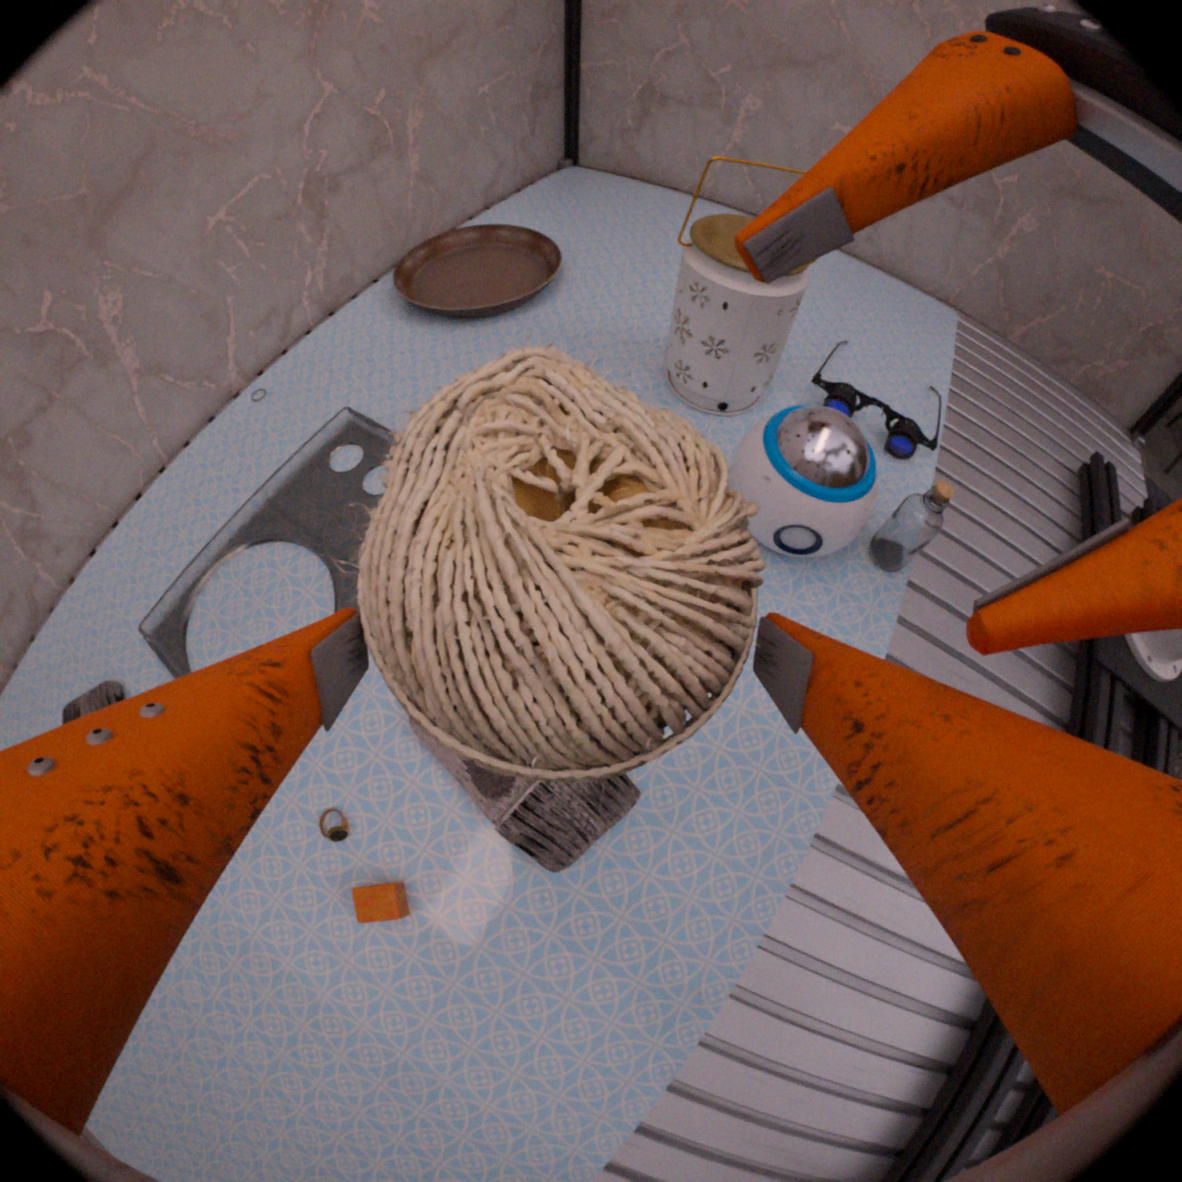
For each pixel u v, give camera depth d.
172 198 0.320
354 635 0.095
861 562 0.433
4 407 0.275
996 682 0.399
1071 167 0.360
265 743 0.062
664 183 0.750
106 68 0.175
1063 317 0.530
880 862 0.329
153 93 0.230
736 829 0.340
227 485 0.460
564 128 0.718
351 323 0.565
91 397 0.358
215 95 0.281
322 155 0.427
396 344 0.544
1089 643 0.387
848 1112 0.242
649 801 0.349
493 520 0.072
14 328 0.250
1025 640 0.052
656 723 0.097
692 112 0.615
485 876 0.325
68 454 0.361
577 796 0.332
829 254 0.668
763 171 0.647
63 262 0.262
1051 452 0.518
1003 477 0.491
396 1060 0.263
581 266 0.614
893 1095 0.244
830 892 0.321
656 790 0.352
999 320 0.609
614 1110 0.252
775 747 0.365
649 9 0.486
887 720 0.062
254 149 0.357
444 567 0.074
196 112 0.278
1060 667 0.394
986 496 0.478
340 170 0.460
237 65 0.274
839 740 0.072
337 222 0.506
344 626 0.091
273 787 0.064
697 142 0.657
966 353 0.589
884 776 0.059
